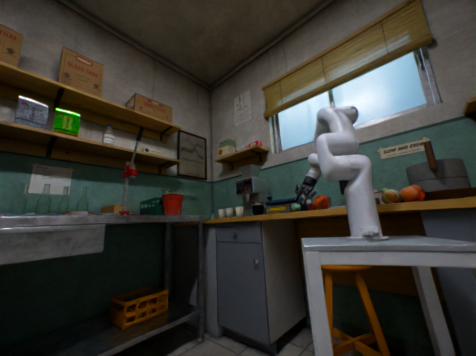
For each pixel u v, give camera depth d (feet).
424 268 2.545
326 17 6.030
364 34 5.183
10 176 4.419
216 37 6.995
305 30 6.450
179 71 8.215
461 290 2.528
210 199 8.262
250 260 4.629
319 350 1.837
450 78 4.096
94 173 5.486
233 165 7.727
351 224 2.414
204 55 7.698
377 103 5.073
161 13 6.172
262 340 4.169
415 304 3.990
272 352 4.220
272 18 6.455
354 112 2.985
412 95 4.645
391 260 1.838
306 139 6.343
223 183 8.037
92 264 5.109
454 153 3.905
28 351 3.785
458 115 3.947
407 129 4.403
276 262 4.755
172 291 6.435
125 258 5.650
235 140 7.912
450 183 3.046
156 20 6.366
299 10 6.269
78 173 5.237
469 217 2.554
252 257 4.603
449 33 4.211
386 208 2.989
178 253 6.503
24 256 3.009
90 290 4.999
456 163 3.095
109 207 5.117
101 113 5.779
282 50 6.956
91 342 3.862
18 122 4.278
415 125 4.327
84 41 5.956
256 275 4.468
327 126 3.157
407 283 4.021
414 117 4.356
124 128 6.231
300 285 5.344
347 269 3.471
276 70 7.015
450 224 2.644
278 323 4.399
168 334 5.243
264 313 4.216
